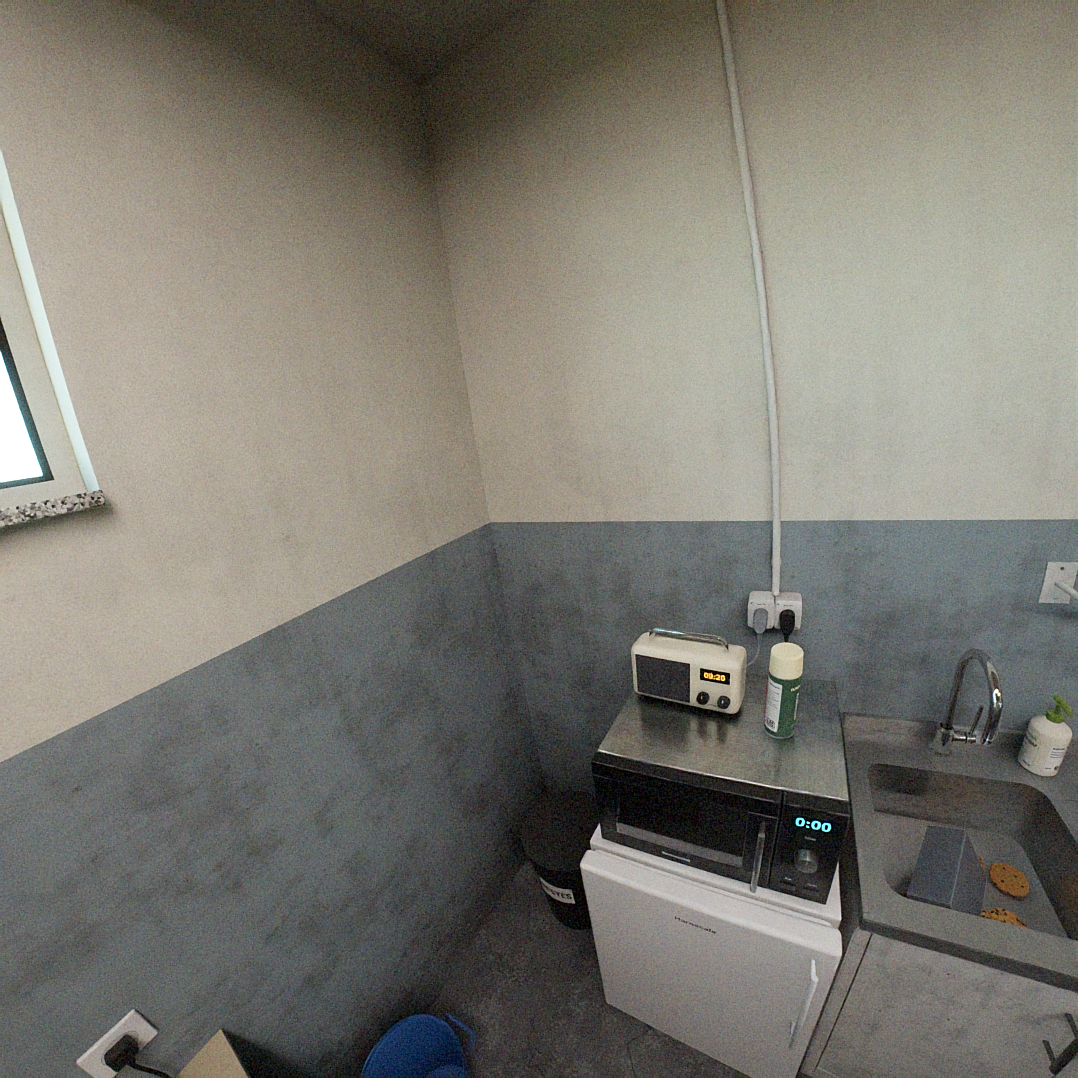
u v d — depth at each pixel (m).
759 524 1.019
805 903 0.655
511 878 1.524
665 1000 0.872
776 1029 0.701
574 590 1.364
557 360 1.158
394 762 1.058
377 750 1.012
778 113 0.713
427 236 1.148
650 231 0.926
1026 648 0.759
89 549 0.529
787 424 0.916
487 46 0.943
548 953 1.234
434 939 1.135
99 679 0.532
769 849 0.659
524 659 1.572
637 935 0.827
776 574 1.008
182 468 0.648
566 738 1.599
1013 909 0.626
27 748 0.451
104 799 0.521
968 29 0.525
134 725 0.568
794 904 0.659
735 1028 0.771
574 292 1.071
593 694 1.458
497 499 1.408
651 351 1.025
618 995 0.982
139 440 0.587
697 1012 0.822
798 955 0.608
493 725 1.450
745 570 1.070
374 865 0.969
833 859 0.598
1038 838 0.683
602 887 0.825
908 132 0.620
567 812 1.375
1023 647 0.762
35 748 0.459
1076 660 0.710
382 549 1.058
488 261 1.162
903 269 0.701
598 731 1.503
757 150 0.757
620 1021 1.010
